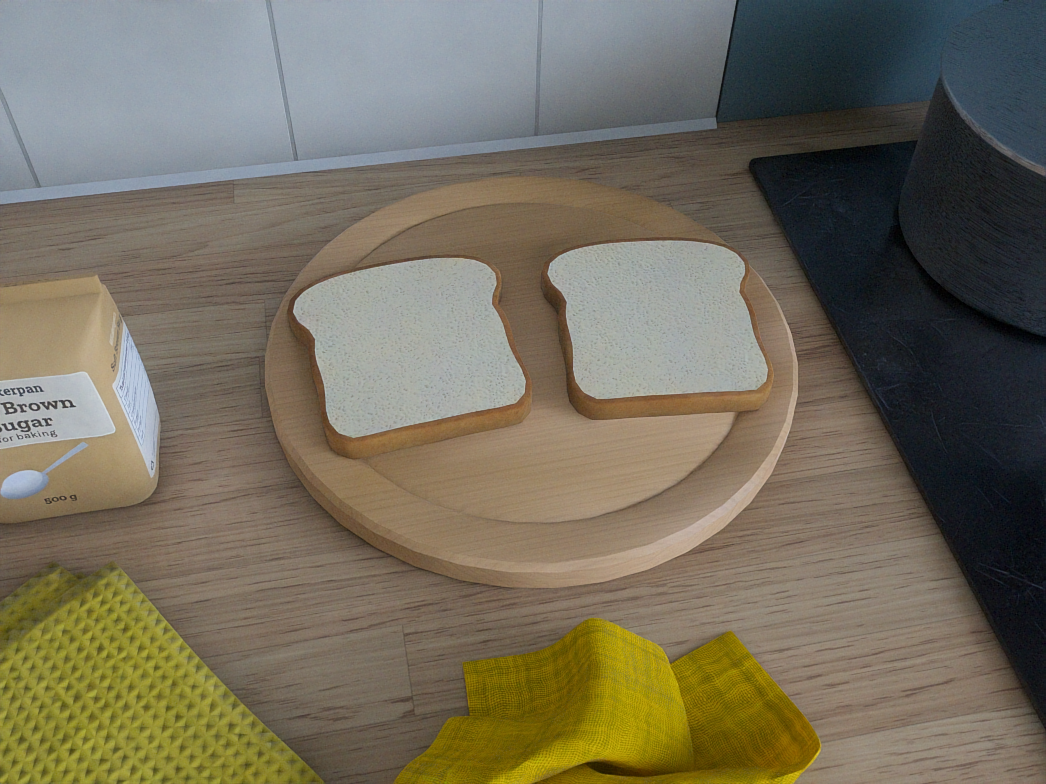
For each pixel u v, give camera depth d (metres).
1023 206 0.529
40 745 0.414
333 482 0.490
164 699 0.427
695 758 0.428
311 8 0.589
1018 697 0.450
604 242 0.581
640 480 0.495
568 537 0.474
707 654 0.458
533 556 0.467
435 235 0.601
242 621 0.464
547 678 0.445
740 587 0.481
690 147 0.688
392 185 0.656
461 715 0.439
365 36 0.608
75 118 0.610
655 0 0.627
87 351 0.426
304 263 0.610
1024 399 0.550
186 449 0.523
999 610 0.470
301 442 0.505
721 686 0.448
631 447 0.507
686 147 0.687
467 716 0.424
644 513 0.483
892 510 0.510
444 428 0.500
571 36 0.634
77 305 0.427
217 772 0.408
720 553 0.492
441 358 0.524
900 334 0.577
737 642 0.461
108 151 0.630
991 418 0.541
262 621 0.464
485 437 0.509
